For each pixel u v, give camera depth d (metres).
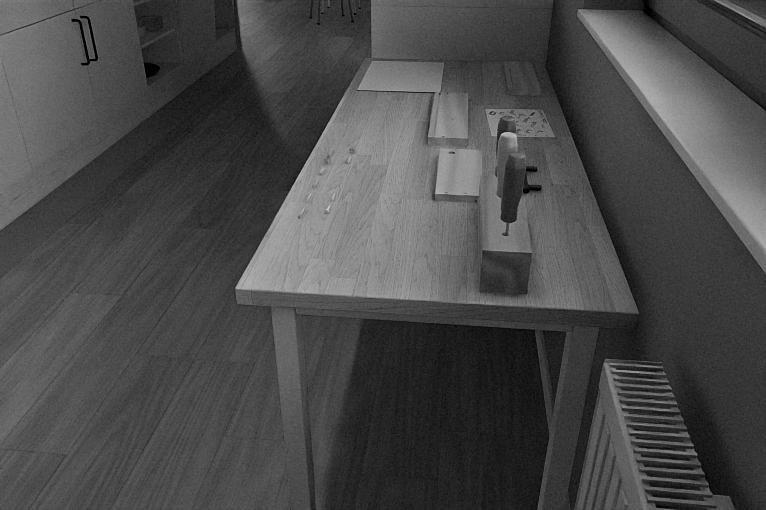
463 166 1.383
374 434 1.735
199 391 1.880
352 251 1.106
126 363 1.988
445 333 2.114
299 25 6.336
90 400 1.850
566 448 1.143
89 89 3.274
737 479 0.658
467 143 1.524
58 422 1.776
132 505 1.543
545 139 1.563
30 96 2.825
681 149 0.838
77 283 2.375
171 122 3.897
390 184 1.342
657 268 0.947
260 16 6.734
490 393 1.870
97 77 3.340
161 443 1.710
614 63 1.226
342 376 1.934
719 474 0.700
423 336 2.100
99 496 1.565
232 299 2.284
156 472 1.627
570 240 1.137
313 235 1.155
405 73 2.065
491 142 1.547
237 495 1.567
